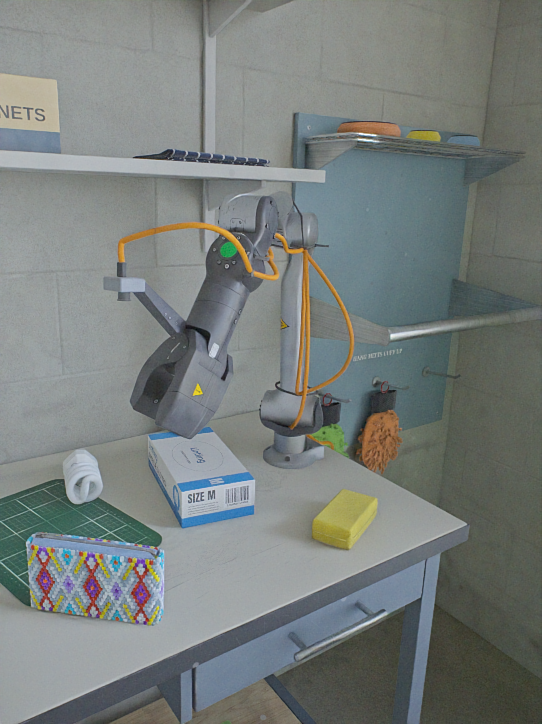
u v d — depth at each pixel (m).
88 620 0.736
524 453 1.729
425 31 1.489
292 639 0.835
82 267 1.143
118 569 0.713
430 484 1.968
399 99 1.494
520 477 1.750
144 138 1.151
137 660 0.676
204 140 1.210
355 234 1.493
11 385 1.120
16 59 0.995
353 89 1.405
